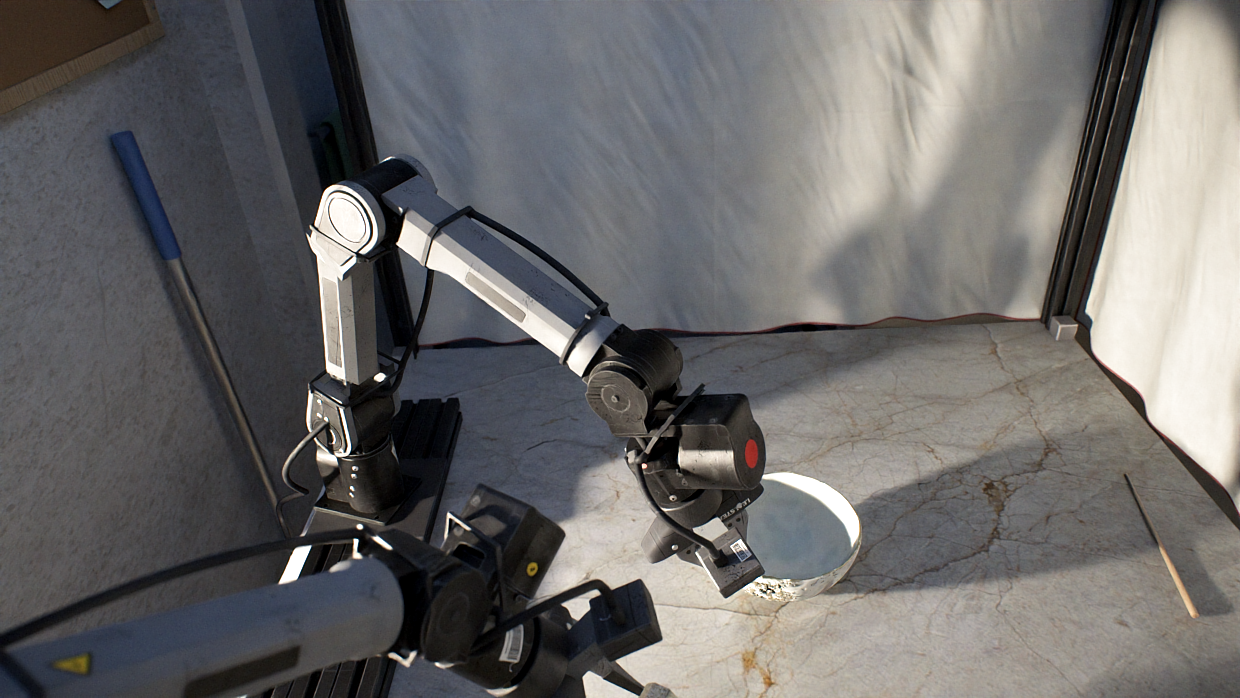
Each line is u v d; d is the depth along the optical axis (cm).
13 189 98.4
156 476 124.0
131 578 116.8
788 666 82.6
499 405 122.6
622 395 68.3
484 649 54.0
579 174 122.0
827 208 125.9
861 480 104.5
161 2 131.8
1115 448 106.7
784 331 305.3
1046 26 112.2
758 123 117.8
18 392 97.5
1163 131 106.7
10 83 97.2
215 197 145.6
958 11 111.0
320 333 168.6
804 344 131.6
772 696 79.9
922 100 117.7
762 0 109.6
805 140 120.6
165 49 132.3
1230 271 95.7
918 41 113.2
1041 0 110.6
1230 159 94.0
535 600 91.5
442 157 122.5
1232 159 93.7
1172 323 105.7
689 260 129.7
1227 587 87.4
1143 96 111.8
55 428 103.3
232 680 39.0
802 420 115.4
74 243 108.6
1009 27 112.1
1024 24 112.2
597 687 81.9
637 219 127.5
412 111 118.8
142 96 125.4
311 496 180.1
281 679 41.6
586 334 69.4
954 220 125.9
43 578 100.0
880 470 105.8
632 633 58.4
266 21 145.5
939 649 83.2
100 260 113.6
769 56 113.3
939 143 120.3
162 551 124.5
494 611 55.3
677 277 131.8
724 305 133.1
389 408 94.4
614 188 124.6
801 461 108.2
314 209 162.8
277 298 165.2
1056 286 127.0
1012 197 125.0
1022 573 90.6
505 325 135.2
